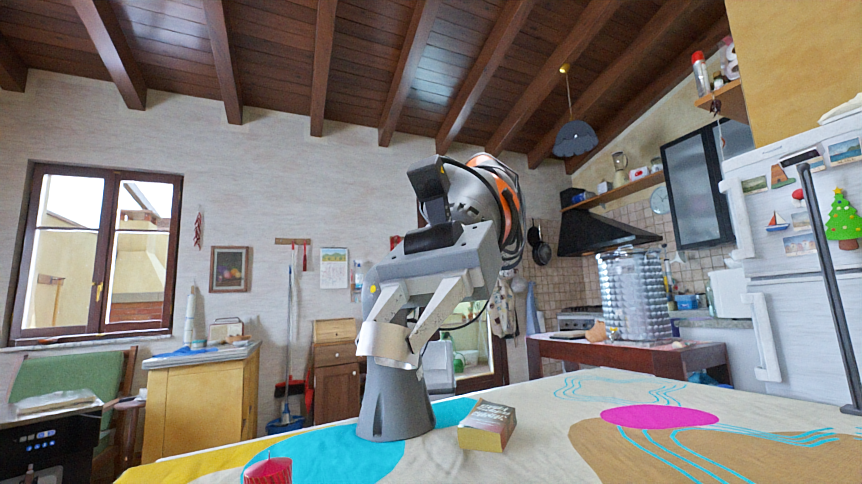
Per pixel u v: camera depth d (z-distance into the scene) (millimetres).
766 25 1649
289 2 2521
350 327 3098
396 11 2711
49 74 2677
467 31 2968
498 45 2908
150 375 1796
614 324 2044
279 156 3333
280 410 2978
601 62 3531
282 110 3401
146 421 1758
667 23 3014
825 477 574
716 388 1124
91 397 1614
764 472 602
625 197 4299
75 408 1496
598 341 2204
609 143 4531
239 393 1952
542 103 3932
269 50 2826
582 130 2931
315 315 3233
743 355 1803
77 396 1632
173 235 2872
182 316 2788
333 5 2396
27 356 2343
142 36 2562
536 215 4690
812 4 1503
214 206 3019
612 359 2038
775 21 1618
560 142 3012
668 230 3792
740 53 1744
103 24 2264
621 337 1999
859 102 1016
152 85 2930
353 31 2798
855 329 951
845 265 971
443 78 3378
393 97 3255
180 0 2392
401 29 2852
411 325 3634
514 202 528
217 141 3117
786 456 652
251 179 3188
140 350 2638
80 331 2525
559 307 4582
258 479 473
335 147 3598
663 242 3840
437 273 365
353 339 3082
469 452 767
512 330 4026
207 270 2916
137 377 2604
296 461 783
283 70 3008
